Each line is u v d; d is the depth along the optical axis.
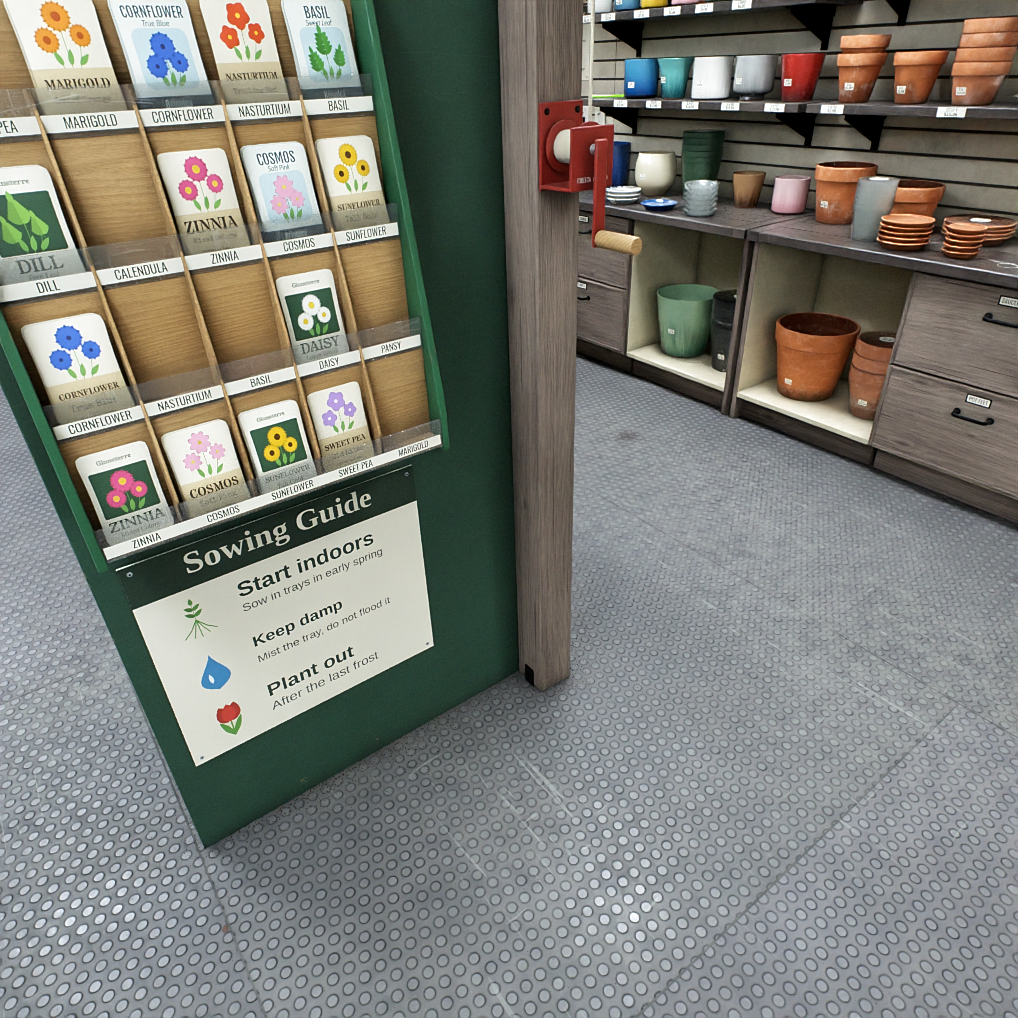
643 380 3.302
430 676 1.566
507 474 1.450
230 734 1.293
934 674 1.703
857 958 1.177
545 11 0.990
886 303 2.701
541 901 1.273
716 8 2.565
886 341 2.492
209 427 0.907
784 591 1.982
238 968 1.194
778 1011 1.116
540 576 1.508
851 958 1.177
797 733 1.569
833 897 1.263
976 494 2.296
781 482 2.483
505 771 1.508
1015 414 2.063
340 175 0.928
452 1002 1.141
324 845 1.378
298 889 1.305
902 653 1.765
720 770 1.494
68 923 1.266
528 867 1.327
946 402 2.206
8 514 2.462
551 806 1.434
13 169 0.738
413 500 1.324
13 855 1.380
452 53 1.029
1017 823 1.372
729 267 3.203
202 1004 1.149
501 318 1.278
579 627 1.883
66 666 1.818
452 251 1.162
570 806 1.433
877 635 1.822
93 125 0.762
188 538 1.093
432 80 1.027
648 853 1.343
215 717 1.258
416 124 1.040
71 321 0.796
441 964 1.189
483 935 1.227
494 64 1.074
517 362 1.304
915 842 1.345
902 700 1.639
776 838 1.361
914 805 1.411
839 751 1.525
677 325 3.109
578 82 1.068
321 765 1.475
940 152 2.402
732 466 2.590
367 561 1.319
